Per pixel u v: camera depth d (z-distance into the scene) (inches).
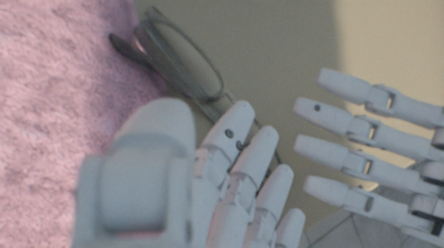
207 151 5.17
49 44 7.10
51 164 6.81
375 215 7.98
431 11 21.16
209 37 9.95
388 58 16.73
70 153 7.05
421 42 19.52
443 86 20.66
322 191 7.84
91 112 7.43
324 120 7.86
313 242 56.28
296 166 11.50
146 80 8.35
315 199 11.86
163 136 2.33
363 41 15.45
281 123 11.34
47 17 7.15
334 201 7.92
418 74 18.65
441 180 7.83
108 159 2.03
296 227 7.00
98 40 7.75
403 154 8.09
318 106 7.80
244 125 5.80
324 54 13.42
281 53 11.83
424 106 7.96
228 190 5.71
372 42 15.96
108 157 2.10
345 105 13.83
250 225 6.16
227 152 5.41
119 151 2.21
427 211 7.83
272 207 6.42
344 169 8.11
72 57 7.35
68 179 6.96
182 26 9.42
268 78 11.25
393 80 16.73
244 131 5.79
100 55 7.73
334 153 7.88
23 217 6.39
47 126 6.86
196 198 4.69
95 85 7.57
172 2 9.32
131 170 1.98
